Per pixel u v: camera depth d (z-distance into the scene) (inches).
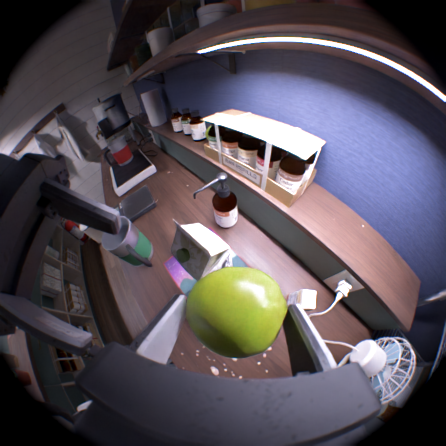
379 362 3.62
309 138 10.26
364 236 10.01
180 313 3.35
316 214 11.96
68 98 22.45
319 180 13.79
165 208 21.86
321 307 12.11
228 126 12.13
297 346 2.19
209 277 3.58
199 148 19.94
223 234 18.47
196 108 22.19
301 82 8.31
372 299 7.98
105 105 22.97
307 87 8.28
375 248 9.13
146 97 23.58
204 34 4.33
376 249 9.06
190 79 17.57
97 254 57.64
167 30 6.77
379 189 8.28
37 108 14.43
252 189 14.44
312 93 8.37
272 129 11.16
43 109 16.80
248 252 16.83
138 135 44.62
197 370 9.86
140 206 21.18
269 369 9.37
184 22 6.38
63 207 2.25
